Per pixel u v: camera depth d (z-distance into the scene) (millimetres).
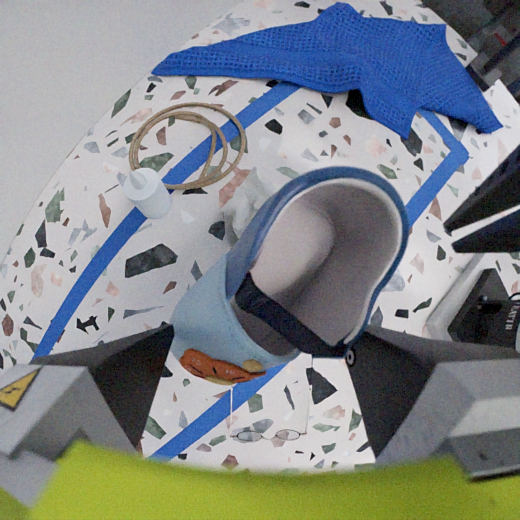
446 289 204
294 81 165
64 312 301
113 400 58
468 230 174
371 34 115
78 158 244
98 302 289
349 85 143
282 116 192
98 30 110
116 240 266
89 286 286
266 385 279
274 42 149
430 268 204
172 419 311
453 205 172
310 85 164
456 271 194
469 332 181
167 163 233
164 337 96
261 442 299
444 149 152
